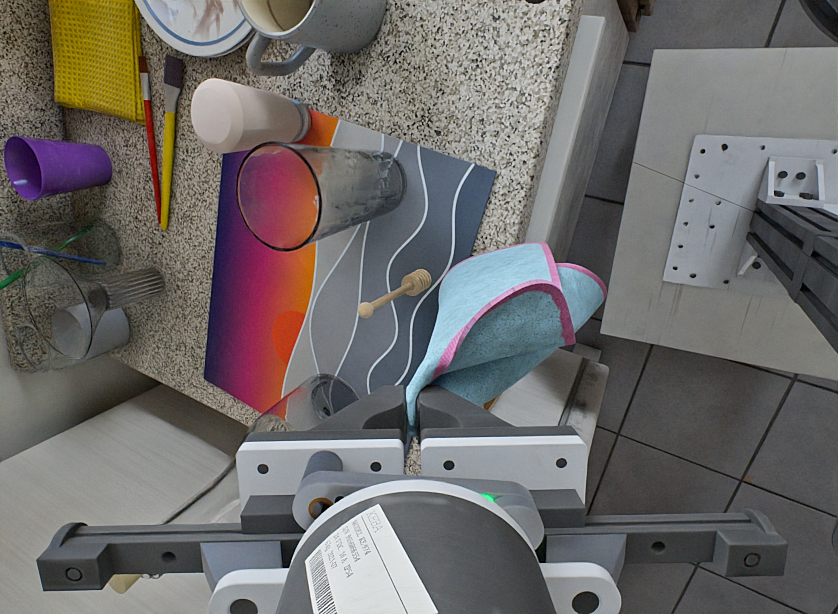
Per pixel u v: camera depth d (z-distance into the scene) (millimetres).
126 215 651
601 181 1230
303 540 103
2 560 549
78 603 520
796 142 667
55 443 719
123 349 739
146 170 610
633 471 1404
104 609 519
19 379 715
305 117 473
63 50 592
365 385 549
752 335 763
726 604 1393
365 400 185
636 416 1356
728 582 1373
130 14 542
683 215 750
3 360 688
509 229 432
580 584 105
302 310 558
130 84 571
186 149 572
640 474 1397
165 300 664
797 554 1273
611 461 1424
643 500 1415
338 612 74
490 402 781
